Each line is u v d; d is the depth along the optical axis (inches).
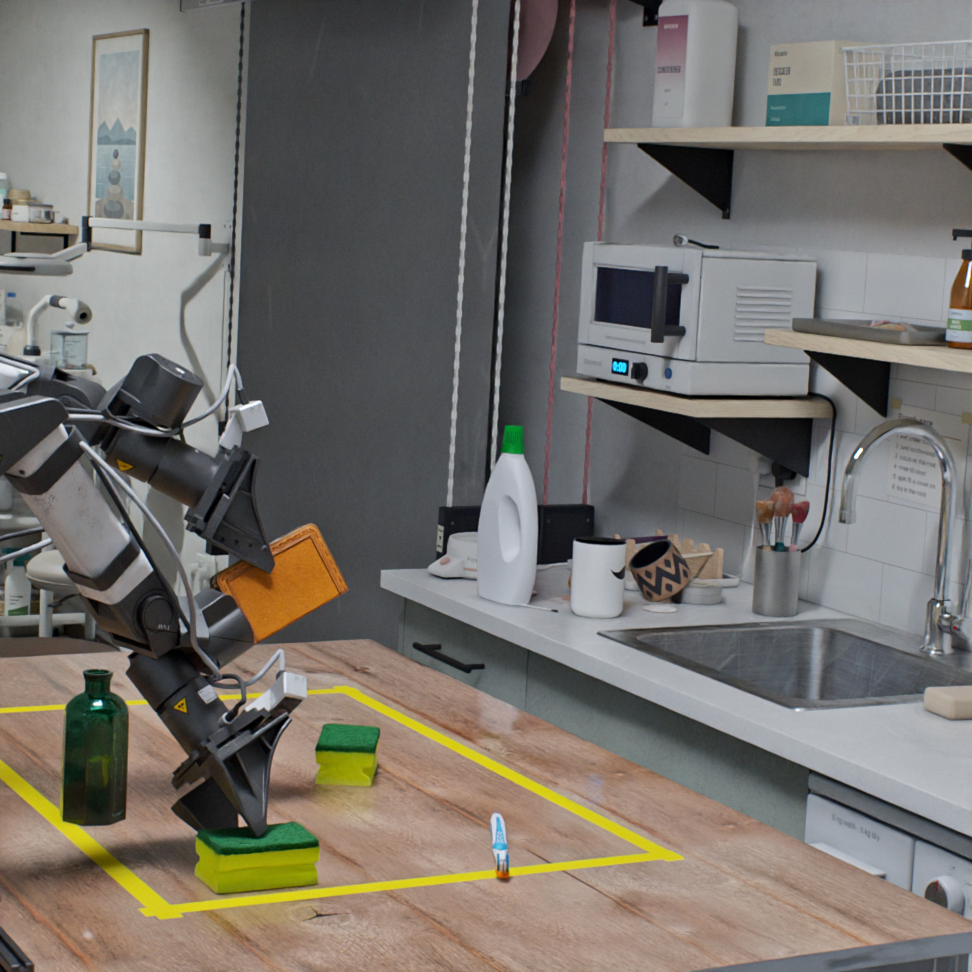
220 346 246.83
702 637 135.30
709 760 118.39
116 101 277.78
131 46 272.48
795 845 88.67
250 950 72.96
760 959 74.78
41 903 76.57
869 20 142.47
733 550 156.13
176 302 259.61
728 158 156.48
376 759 97.71
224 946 73.21
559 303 178.63
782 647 138.18
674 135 146.60
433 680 115.66
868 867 104.88
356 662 119.11
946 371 135.43
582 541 140.07
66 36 297.87
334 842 85.68
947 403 135.36
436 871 82.67
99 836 84.80
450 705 110.12
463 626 144.08
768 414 142.68
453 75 172.97
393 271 182.91
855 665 136.15
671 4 151.08
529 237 183.05
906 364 138.87
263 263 208.29
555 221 179.14
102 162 282.95
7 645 183.75
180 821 87.40
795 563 141.73
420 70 178.24
